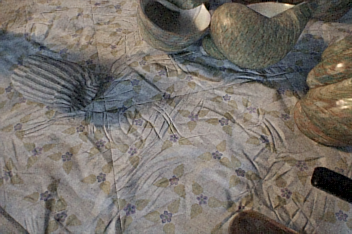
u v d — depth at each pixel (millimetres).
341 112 145
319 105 161
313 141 179
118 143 183
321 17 247
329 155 173
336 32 244
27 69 173
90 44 241
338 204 155
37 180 169
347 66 147
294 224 149
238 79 213
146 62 227
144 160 175
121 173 170
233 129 186
